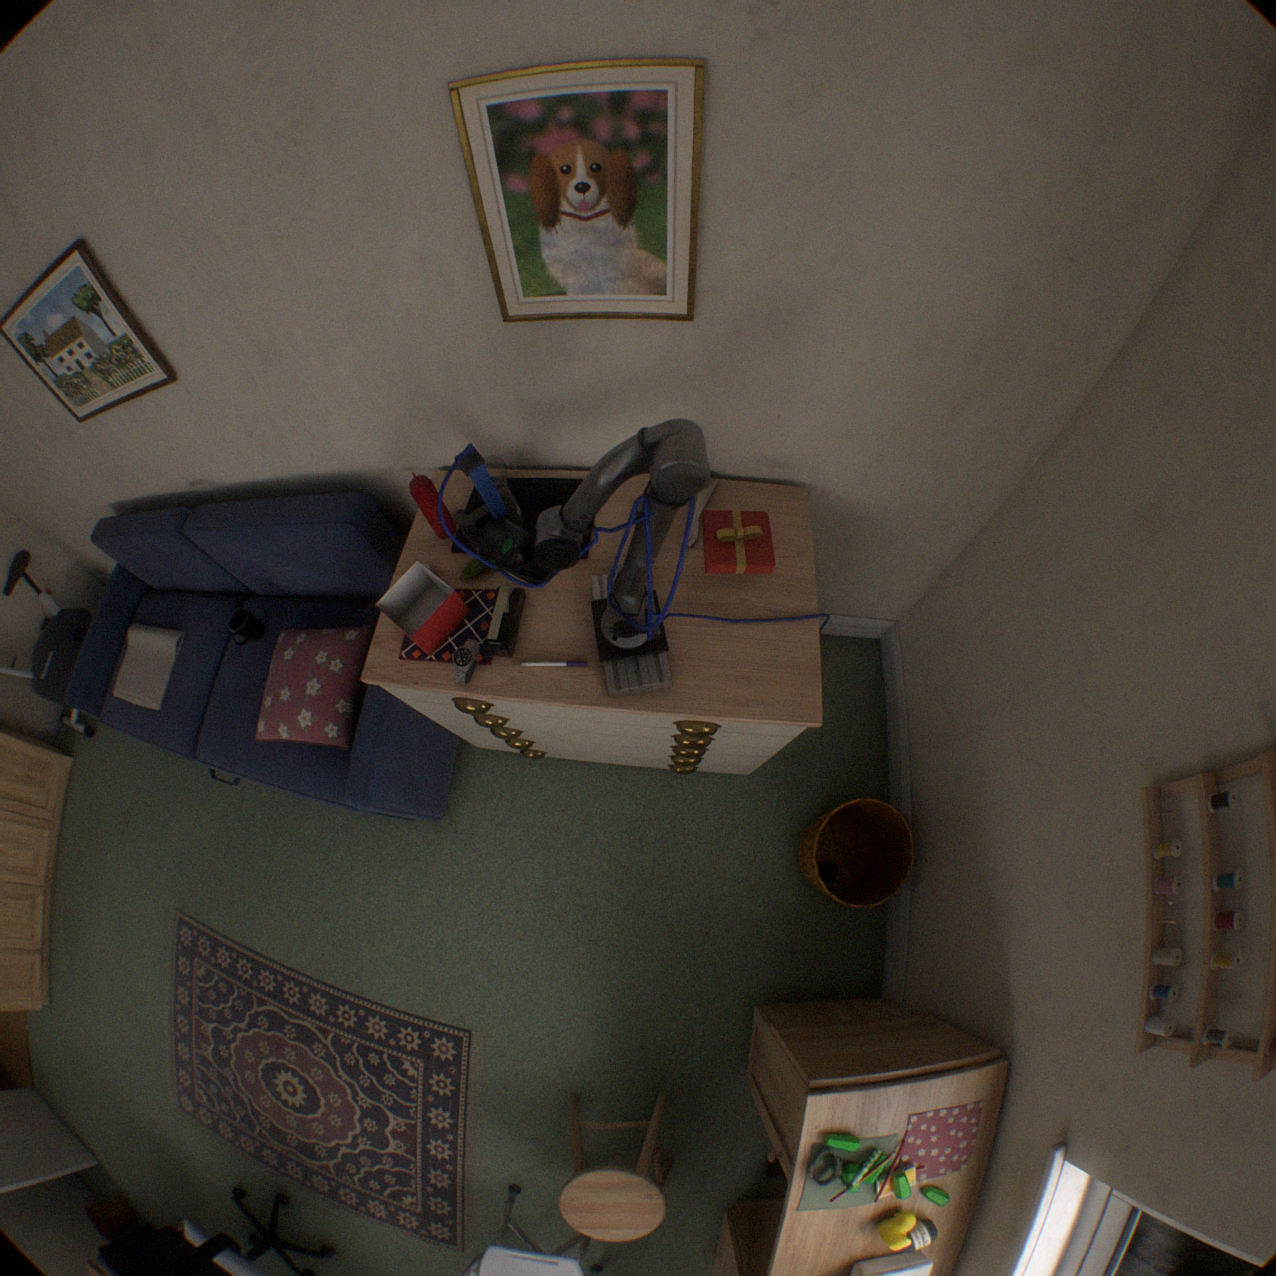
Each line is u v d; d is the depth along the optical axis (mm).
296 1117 1060
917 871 1354
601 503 586
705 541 960
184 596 1542
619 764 1709
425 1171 1030
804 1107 673
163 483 1223
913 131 393
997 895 930
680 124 443
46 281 387
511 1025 1327
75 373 670
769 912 1487
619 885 1538
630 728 1106
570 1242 822
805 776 1677
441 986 1375
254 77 265
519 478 1163
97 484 1177
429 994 1359
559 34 322
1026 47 205
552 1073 1255
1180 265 368
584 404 1000
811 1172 584
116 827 1508
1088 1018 518
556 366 906
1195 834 431
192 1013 1186
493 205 567
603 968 1420
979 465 988
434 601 1021
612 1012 1355
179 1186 697
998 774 1036
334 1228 818
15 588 1361
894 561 1415
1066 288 532
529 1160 1093
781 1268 473
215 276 596
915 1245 426
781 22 288
